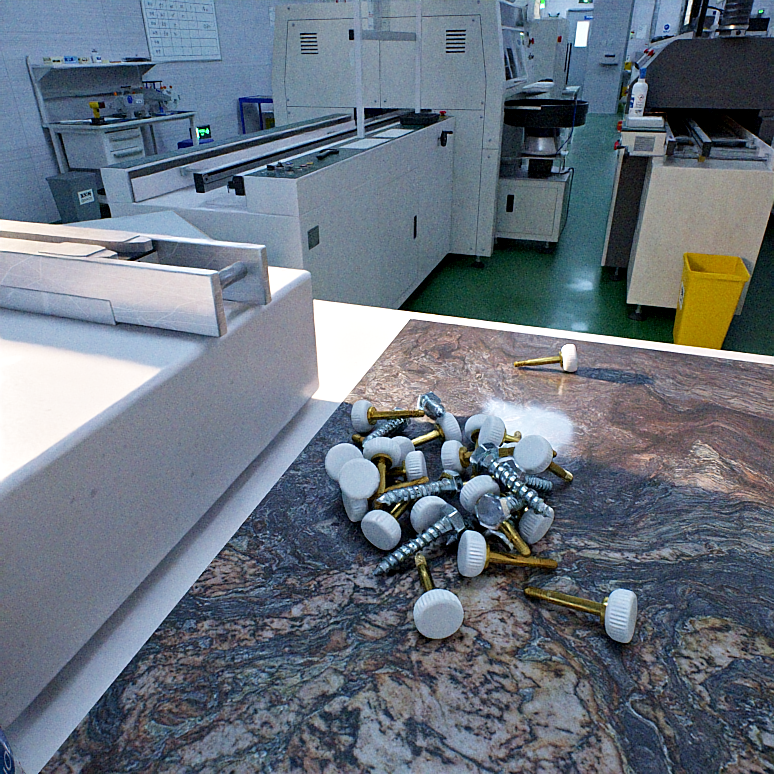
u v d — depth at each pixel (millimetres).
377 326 616
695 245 2852
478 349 565
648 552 336
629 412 465
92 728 252
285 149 2408
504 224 4142
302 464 411
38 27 4722
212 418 345
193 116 5739
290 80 3727
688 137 3266
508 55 4391
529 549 311
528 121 3793
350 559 334
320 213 2038
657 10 14781
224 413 357
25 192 4835
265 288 367
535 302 3375
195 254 371
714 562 329
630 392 492
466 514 365
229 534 354
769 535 347
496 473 340
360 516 352
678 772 234
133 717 256
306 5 3495
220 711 258
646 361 540
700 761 238
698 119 4020
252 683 269
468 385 505
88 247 357
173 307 331
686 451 420
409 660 279
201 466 342
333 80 3640
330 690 266
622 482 391
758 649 282
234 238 2016
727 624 294
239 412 372
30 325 354
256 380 386
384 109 4231
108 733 250
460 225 3791
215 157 2456
